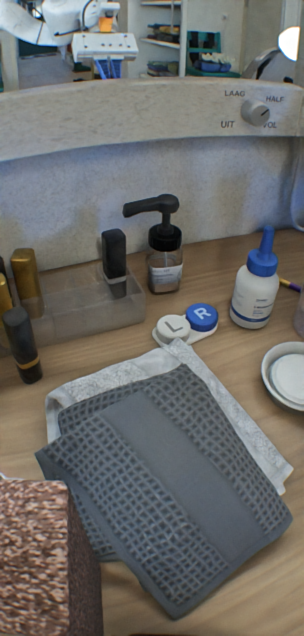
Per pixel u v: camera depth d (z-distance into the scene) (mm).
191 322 378
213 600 209
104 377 298
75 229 448
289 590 209
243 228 528
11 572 100
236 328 393
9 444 296
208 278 449
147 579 211
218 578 212
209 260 474
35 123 311
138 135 350
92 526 236
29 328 303
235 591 213
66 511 118
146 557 214
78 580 121
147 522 220
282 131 390
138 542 217
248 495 226
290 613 196
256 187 488
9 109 294
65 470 250
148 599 211
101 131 336
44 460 249
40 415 317
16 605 92
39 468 282
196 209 483
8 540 109
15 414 317
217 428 249
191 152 428
